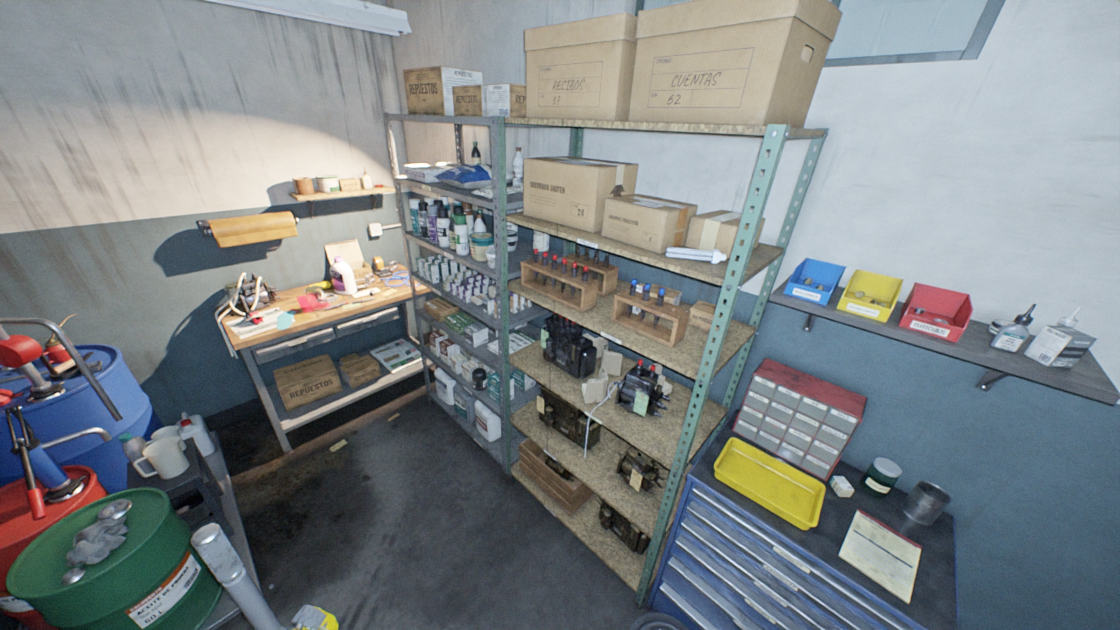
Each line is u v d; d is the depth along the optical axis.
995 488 1.037
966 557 1.134
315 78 2.243
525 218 1.448
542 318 2.247
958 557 1.148
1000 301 0.922
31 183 1.650
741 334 1.305
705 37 0.861
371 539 1.903
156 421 1.956
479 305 1.957
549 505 2.001
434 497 2.126
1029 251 0.866
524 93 1.461
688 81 0.916
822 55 0.918
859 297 1.050
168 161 1.926
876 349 1.130
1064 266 0.837
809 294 1.028
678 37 0.904
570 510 1.926
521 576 1.774
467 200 1.625
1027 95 0.802
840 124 1.028
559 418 1.891
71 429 1.586
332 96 2.335
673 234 1.115
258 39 2.009
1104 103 0.742
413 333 3.396
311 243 2.537
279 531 1.923
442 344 2.397
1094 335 0.838
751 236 0.857
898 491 1.186
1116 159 0.751
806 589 1.035
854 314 0.964
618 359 1.668
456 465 2.327
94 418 1.647
